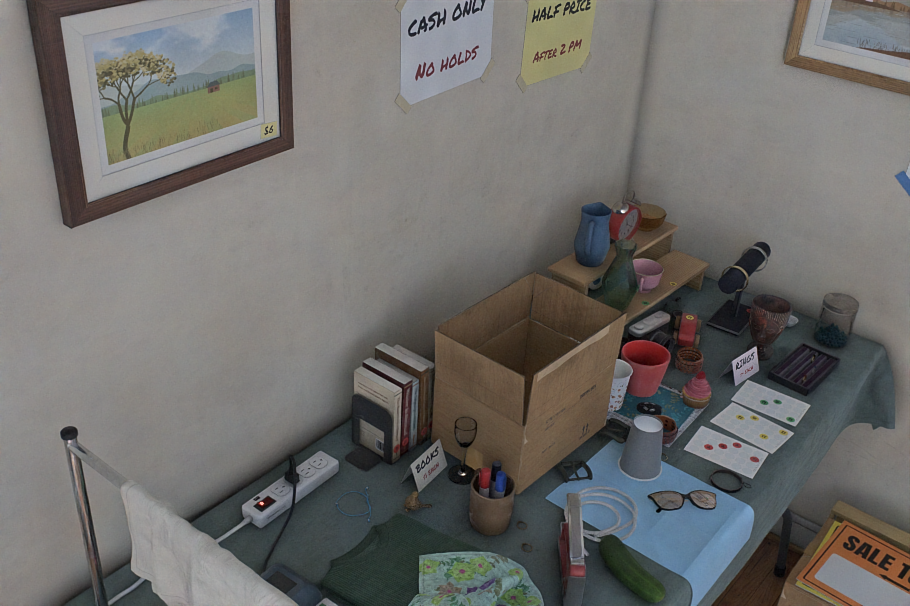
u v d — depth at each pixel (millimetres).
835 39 2259
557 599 1711
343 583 1683
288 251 1789
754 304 2341
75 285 1455
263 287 1773
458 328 1960
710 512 1916
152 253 1546
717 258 2697
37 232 1373
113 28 1323
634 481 1981
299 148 1714
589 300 2033
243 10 1484
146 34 1368
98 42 1315
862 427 2609
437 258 2177
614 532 1852
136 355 1597
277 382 1902
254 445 1918
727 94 2499
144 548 1337
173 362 1667
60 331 1464
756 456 2068
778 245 2566
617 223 2459
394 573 1704
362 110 1805
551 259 2600
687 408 2197
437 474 1969
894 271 2396
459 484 1949
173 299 1615
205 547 1221
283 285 1813
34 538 1572
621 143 2669
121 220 1476
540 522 1870
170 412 1706
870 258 2422
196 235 1603
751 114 2478
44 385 1477
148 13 1356
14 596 1584
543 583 1741
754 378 2314
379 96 1828
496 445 1916
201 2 1418
